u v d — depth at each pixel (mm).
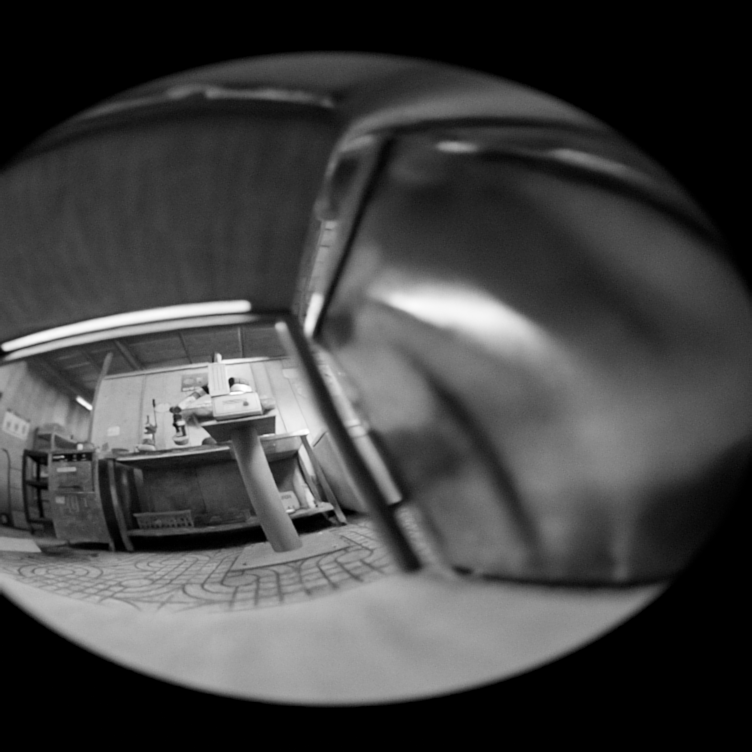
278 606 115
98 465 977
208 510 1442
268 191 206
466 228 162
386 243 276
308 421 2277
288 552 715
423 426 300
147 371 2237
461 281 197
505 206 112
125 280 255
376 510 215
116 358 2457
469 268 182
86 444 1186
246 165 152
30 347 235
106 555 502
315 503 1283
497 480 192
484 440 210
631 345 74
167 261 261
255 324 427
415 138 114
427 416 291
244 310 417
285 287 395
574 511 102
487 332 190
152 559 588
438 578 127
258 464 1030
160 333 360
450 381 246
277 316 434
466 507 229
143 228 190
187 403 1437
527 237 115
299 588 348
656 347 56
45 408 1910
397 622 65
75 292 220
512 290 152
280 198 222
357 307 395
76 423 2646
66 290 206
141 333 340
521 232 117
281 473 1841
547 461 142
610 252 62
